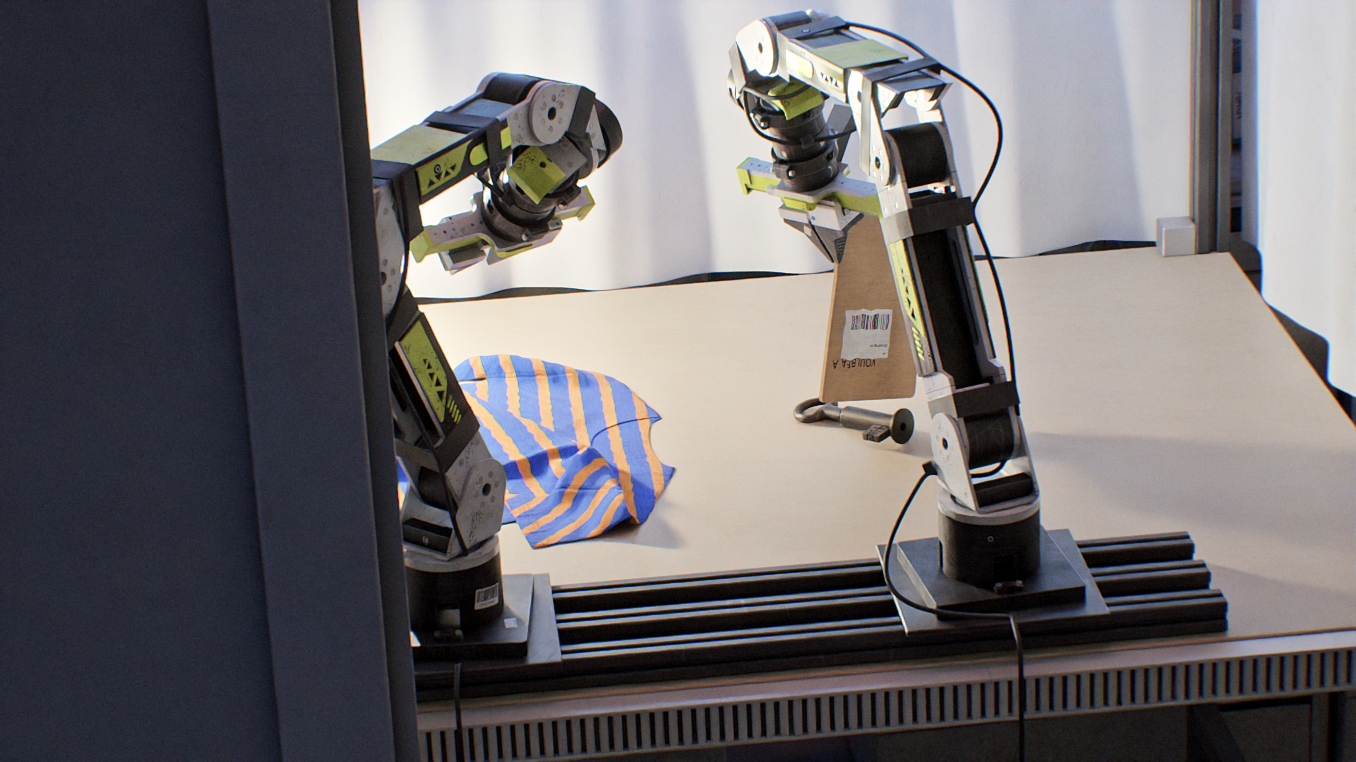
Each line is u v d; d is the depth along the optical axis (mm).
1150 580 3199
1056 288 3981
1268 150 3859
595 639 3171
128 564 1795
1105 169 4088
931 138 3162
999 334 3858
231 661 1822
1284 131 3802
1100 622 3138
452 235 3163
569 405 3720
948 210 3152
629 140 3993
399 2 3909
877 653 3127
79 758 1832
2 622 1798
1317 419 3595
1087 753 4434
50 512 1779
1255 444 3543
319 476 1776
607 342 3892
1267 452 3523
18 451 1765
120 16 1690
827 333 3512
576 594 3222
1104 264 4046
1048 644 3141
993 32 3985
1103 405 3656
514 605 3158
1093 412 3640
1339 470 3473
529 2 3929
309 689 1818
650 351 3861
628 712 3075
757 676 3117
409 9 3910
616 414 3691
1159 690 3125
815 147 3398
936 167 3164
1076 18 4007
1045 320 3890
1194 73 4004
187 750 1838
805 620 3185
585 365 3831
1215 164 4030
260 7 1683
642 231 4034
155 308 1747
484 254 3208
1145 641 3144
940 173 3171
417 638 3105
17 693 1813
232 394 1768
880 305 3562
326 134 1710
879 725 3106
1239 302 3913
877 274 3549
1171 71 4027
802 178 3414
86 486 1776
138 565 1796
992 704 3110
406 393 2985
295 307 1741
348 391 1761
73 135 1709
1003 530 3130
